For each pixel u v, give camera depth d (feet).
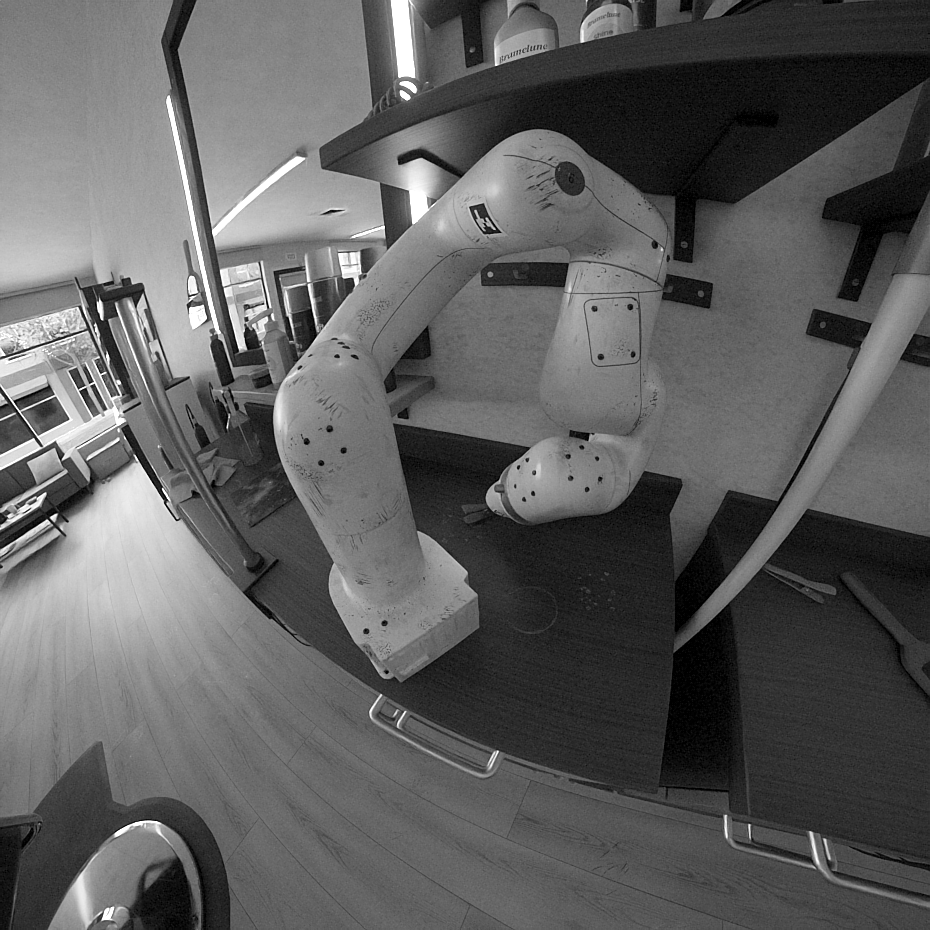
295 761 1.963
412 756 2.151
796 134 0.186
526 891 0.996
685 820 1.166
